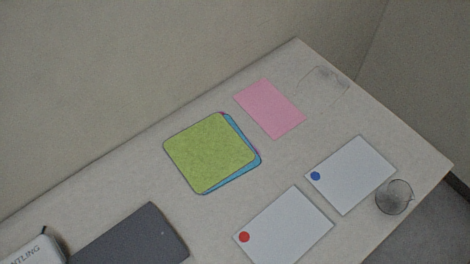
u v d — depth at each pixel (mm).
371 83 2064
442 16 1481
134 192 996
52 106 807
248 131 1104
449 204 1938
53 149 902
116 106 951
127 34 811
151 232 898
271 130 1104
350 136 1099
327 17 1386
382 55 1883
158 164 1042
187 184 1010
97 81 848
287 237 929
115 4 735
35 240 824
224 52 1102
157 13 826
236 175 1022
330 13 1380
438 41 1566
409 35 1677
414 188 1011
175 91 1074
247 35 1120
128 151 1063
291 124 1117
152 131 1100
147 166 1038
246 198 990
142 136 1090
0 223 940
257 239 926
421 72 1741
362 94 1184
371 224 956
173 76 1020
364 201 990
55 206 970
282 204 976
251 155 1053
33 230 933
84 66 792
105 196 988
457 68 1562
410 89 1858
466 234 1848
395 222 959
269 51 1275
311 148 1075
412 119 1964
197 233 938
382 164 1043
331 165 1040
